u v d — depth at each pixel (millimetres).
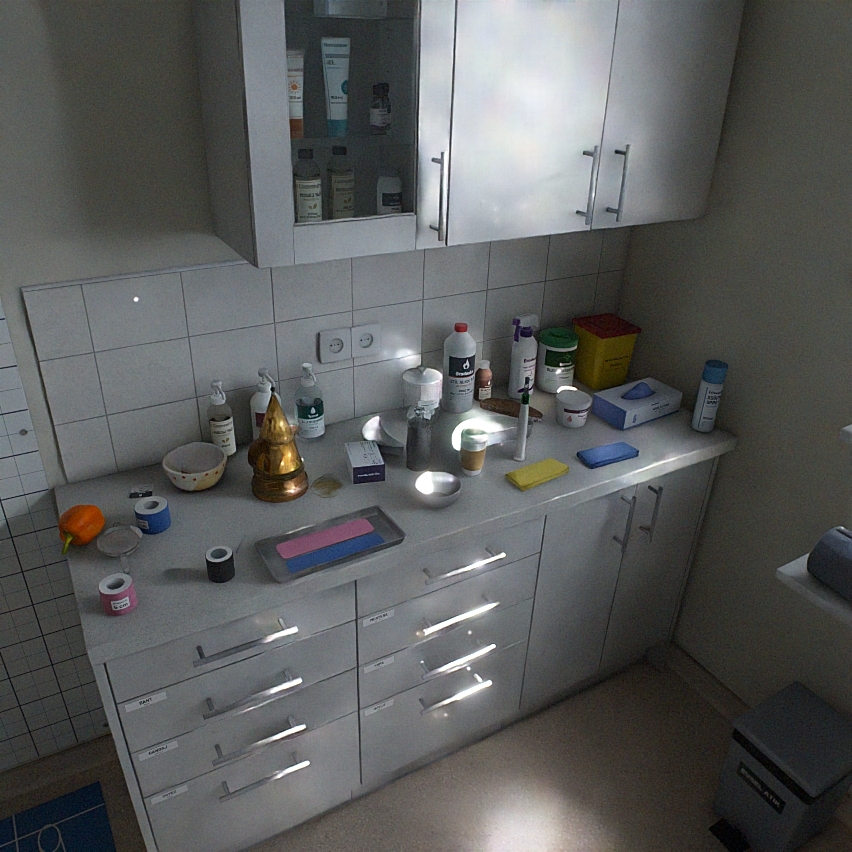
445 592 1608
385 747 1749
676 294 2017
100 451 1592
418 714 1757
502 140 1427
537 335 2103
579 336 2094
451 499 1525
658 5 1471
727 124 1753
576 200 1585
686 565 2111
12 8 1179
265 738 1521
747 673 2075
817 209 1600
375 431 1842
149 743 1364
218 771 1493
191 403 1654
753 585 1992
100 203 1383
